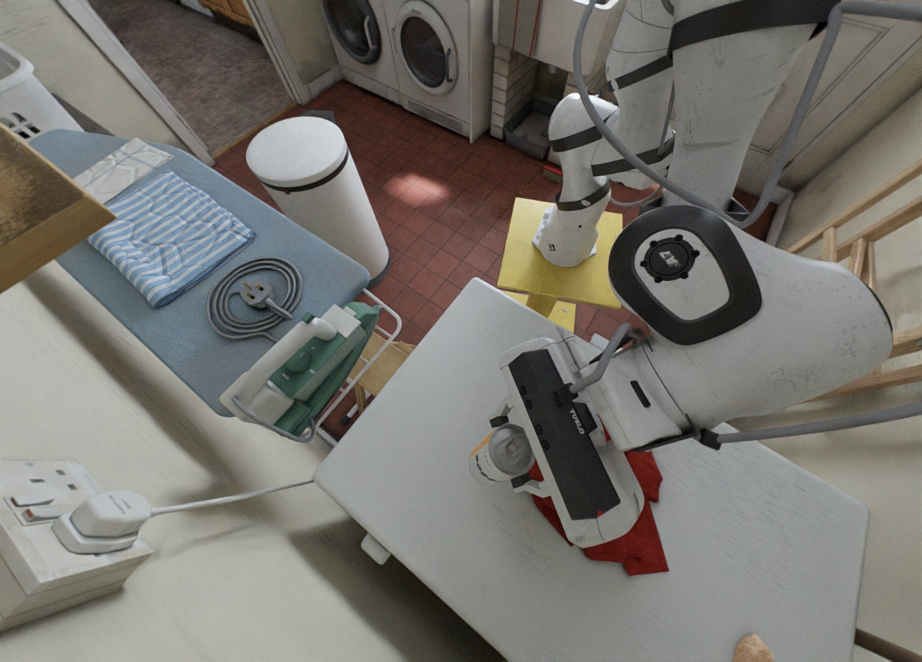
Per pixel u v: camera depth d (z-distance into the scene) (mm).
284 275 657
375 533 494
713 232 219
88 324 734
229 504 501
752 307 210
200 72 2534
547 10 1447
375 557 501
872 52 1324
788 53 241
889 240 1011
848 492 710
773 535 492
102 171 795
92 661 232
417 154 2117
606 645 437
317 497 747
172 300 638
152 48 2689
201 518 433
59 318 664
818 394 210
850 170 1444
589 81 1677
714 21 233
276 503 599
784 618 449
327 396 554
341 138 1140
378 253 1589
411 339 1544
